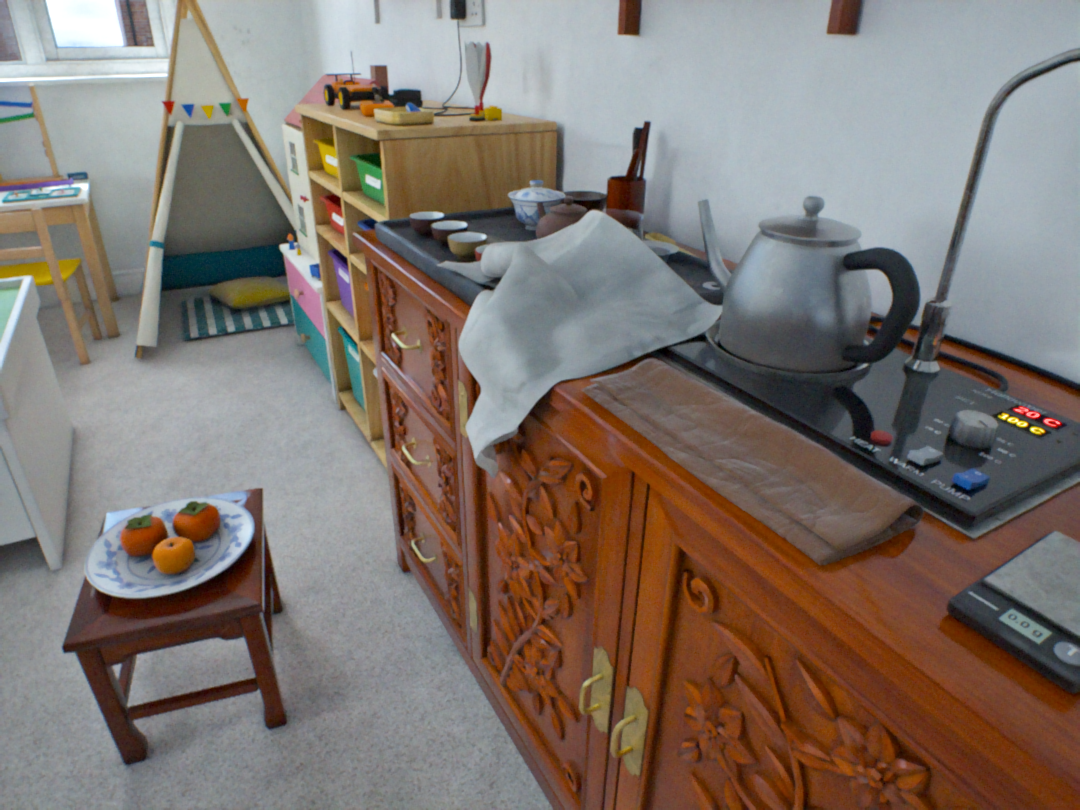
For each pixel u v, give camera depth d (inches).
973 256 30.74
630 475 24.49
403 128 50.96
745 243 42.71
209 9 116.41
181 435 82.13
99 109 114.55
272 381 95.57
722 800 24.43
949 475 20.38
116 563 44.09
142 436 81.80
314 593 58.74
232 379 96.02
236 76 122.55
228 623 42.17
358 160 58.91
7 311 67.75
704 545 21.54
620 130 51.01
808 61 35.89
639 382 26.29
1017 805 13.94
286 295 119.46
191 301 121.55
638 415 24.38
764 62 38.36
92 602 41.53
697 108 43.68
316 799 42.47
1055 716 13.51
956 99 29.82
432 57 77.57
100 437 81.46
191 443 80.51
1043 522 19.24
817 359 26.22
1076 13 25.21
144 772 43.74
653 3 44.96
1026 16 26.70
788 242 25.69
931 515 19.46
